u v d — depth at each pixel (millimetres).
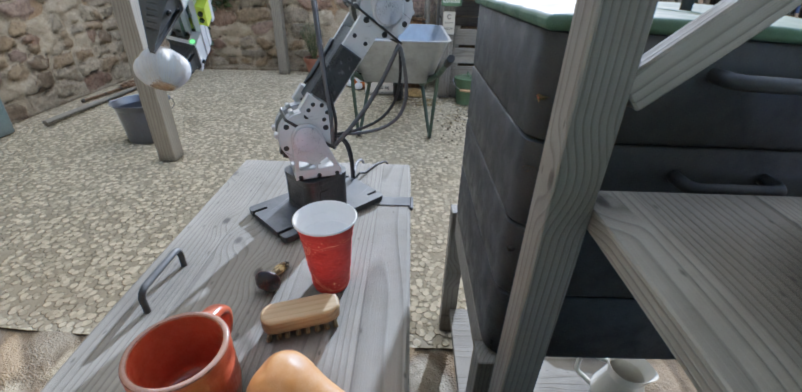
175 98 3035
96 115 2645
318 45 535
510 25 461
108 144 2206
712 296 237
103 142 2231
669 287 244
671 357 540
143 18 364
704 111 362
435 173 1971
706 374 197
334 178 649
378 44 2086
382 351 434
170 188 1772
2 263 1283
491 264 521
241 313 479
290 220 641
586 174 307
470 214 699
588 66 265
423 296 1205
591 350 535
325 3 3702
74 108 2771
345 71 571
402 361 424
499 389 457
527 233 374
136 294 503
